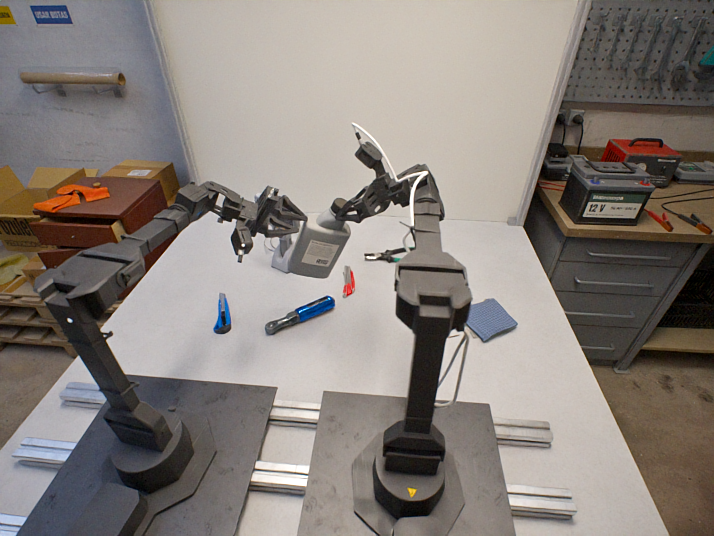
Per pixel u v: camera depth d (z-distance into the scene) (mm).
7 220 1978
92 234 1519
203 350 1040
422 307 498
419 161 1459
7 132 2194
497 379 970
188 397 872
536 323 1126
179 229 686
